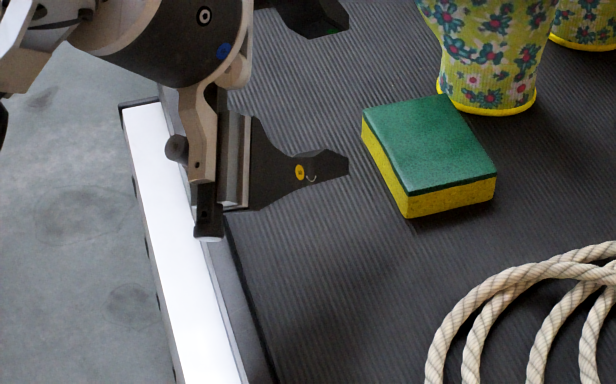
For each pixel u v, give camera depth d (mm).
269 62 656
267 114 614
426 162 541
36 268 1842
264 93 631
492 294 485
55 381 1641
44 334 1720
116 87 2272
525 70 584
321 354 473
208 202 385
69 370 1659
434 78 640
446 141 555
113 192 2000
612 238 527
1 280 1819
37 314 1755
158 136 676
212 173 385
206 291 569
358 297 500
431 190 529
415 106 579
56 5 312
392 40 674
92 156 2087
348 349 475
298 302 498
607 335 476
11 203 1981
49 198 1990
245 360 455
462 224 538
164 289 570
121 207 1966
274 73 647
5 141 2134
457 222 539
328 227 538
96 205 1971
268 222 542
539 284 503
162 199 628
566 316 478
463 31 571
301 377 463
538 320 485
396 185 543
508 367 464
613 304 485
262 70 650
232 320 474
